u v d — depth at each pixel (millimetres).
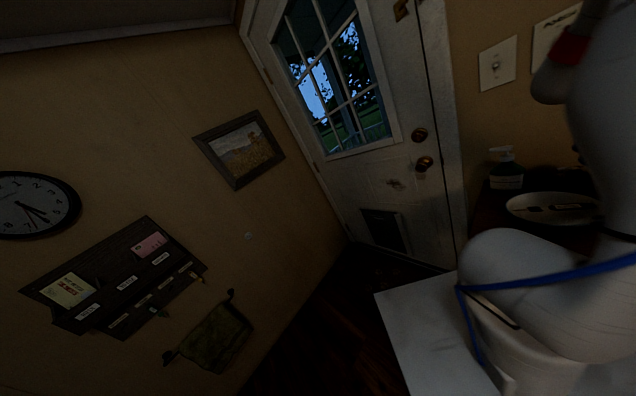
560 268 130
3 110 570
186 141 892
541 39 373
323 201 1533
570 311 116
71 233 674
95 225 712
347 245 1773
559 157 464
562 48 198
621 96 89
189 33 876
